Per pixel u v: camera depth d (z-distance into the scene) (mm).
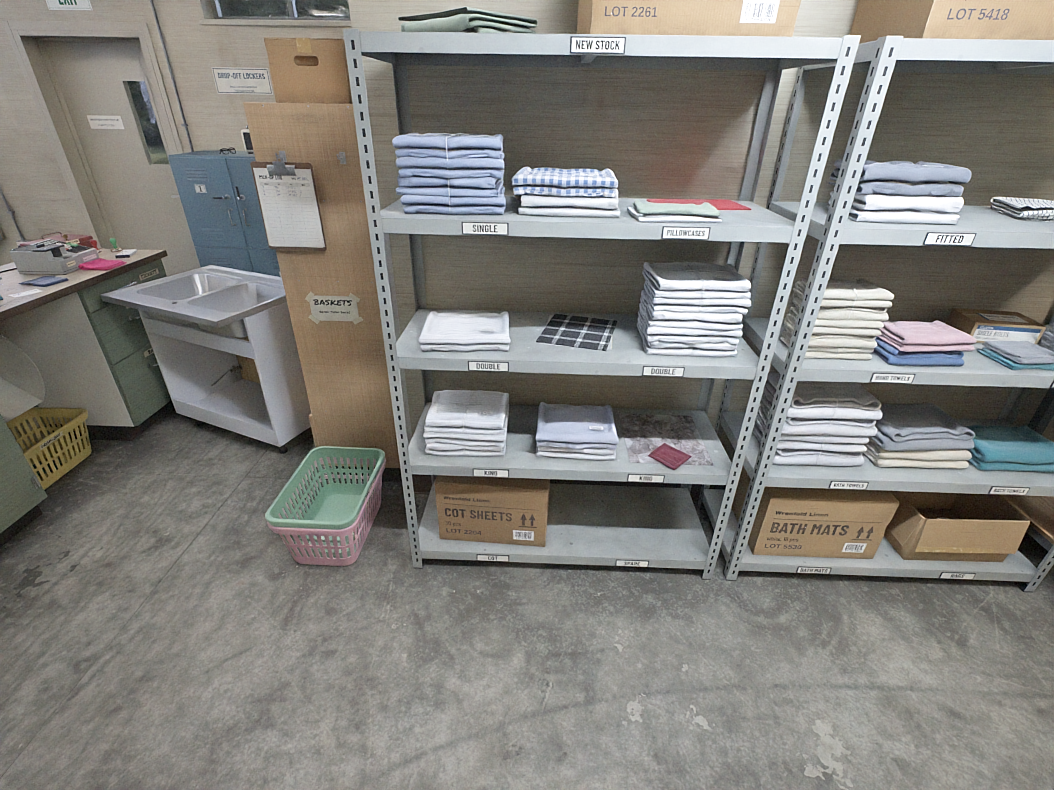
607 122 1719
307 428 2836
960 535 1975
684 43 1216
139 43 3657
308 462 2305
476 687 1686
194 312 2318
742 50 1218
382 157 1796
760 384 1645
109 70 3746
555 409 2030
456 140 1395
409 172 1431
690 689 1691
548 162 1785
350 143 1842
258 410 2964
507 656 1783
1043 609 1985
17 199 4069
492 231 1441
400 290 2030
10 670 1714
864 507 1933
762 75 1638
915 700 1670
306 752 1510
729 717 1615
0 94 3711
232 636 1834
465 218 1448
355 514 1991
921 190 1423
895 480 1820
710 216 1469
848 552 2048
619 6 1209
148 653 1773
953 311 1909
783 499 1930
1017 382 1612
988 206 1773
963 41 1195
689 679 1721
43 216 4127
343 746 1526
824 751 1533
